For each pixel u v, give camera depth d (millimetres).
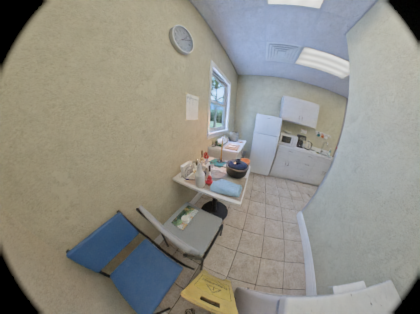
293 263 495
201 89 944
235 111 2560
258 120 1853
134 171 505
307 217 841
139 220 547
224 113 1939
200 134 1196
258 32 539
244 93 2237
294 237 793
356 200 246
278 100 1929
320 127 1613
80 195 177
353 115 312
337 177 533
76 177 165
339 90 835
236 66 1614
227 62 1311
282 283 341
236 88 2201
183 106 791
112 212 347
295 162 1830
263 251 727
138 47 226
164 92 557
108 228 255
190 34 413
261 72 1671
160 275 277
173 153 839
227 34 674
